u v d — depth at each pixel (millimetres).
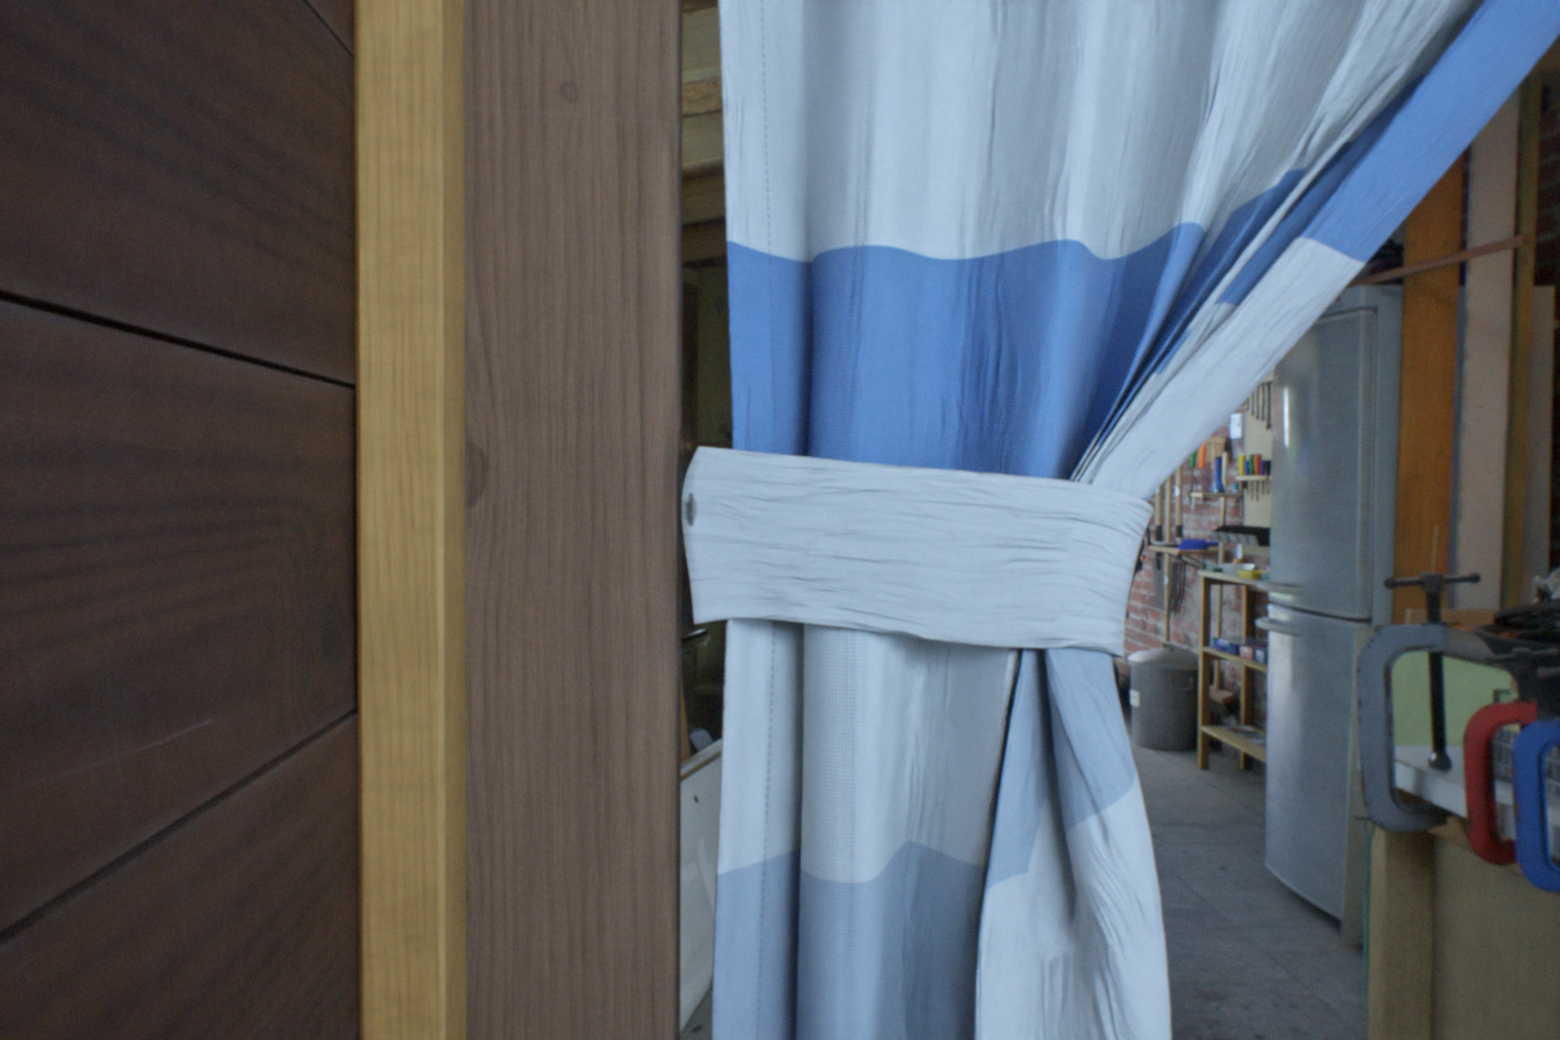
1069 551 566
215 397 362
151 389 321
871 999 580
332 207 467
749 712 589
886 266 565
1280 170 564
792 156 607
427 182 495
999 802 561
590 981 554
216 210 358
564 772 551
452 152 515
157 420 324
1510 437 3639
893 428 577
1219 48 567
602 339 547
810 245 612
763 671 595
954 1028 586
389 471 497
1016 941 570
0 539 253
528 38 542
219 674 365
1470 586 3645
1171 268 568
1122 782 550
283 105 413
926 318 599
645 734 552
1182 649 6984
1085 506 567
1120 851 545
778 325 597
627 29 543
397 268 495
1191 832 4983
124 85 302
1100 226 609
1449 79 548
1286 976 3530
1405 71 628
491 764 550
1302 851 4057
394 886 502
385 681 499
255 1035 391
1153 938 546
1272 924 3947
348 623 494
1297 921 3975
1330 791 3897
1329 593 3901
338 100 474
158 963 322
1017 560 563
